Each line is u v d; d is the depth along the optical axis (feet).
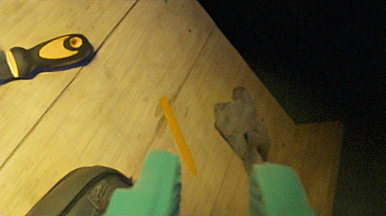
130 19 1.668
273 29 3.049
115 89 1.503
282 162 1.994
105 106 1.450
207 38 1.956
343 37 2.583
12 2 1.353
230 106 1.636
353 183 1.718
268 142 1.677
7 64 1.233
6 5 1.336
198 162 1.642
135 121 1.512
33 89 1.298
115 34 1.590
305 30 2.888
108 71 1.510
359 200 1.638
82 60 1.452
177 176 0.335
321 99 2.280
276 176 0.307
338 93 2.216
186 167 1.594
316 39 2.799
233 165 1.767
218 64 1.931
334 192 1.729
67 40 1.323
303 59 2.726
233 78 1.968
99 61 1.499
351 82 2.207
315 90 2.381
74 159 1.308
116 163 1.401
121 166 1.410
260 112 2.016
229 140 1.693
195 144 1.665
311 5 2.727
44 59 1.270
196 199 1.572
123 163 1.419
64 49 1.304
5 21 1.315
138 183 0.314
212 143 1.729
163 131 1.580
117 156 1.413
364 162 1.758
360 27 2.532
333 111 2.137
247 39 3.641
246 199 1.748
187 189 1.560
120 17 1.636
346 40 2.535
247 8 3.060
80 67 1.437
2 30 1.298
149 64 1.651
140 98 1.563
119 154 1.421
